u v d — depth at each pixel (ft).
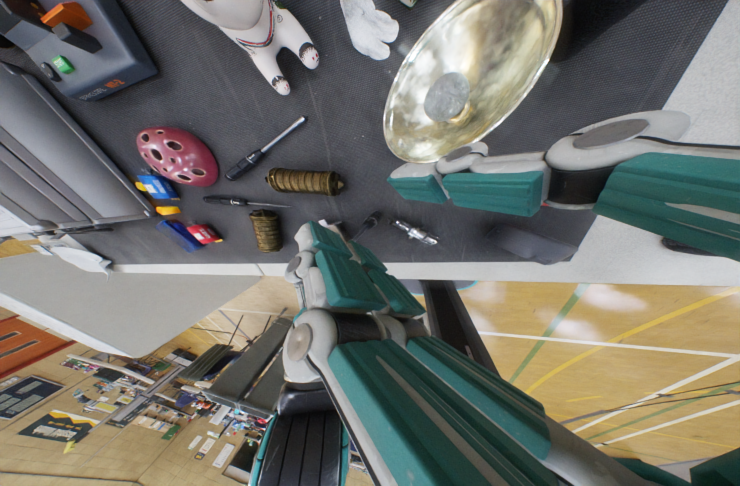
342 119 0.688
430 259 0.993
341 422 0.459
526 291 3.672
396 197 0.826
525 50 0.365
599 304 3.501
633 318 3.532
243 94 0.706
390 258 1.048
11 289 2.023
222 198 0.995
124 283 2.810
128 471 19.898
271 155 0.829
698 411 4.876
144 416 20.891
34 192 0.806
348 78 0.614
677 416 5.219
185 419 25.055
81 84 0.726
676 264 0.763
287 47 0.574
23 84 0.798
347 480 18.732
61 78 0.726
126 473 19.755
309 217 0.993
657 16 0.431
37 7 0.585
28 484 14.762
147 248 1.533
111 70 0.673
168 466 21.280
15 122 0.776
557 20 0.300
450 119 0.550
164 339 3.156
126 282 2.831
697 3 0.412
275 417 0.454
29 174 0.795
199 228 1.121
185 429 24.698
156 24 0.633
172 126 0.843
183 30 0.627
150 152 0.798
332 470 0.371
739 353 3.513
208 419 25.562
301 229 0.226
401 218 0.884
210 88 0.717
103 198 0.989
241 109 0.739
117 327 2.689
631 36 0.455
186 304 3.520
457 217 0.823
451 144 0.535
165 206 1.138
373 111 0.654
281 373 4.370
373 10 0.513
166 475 20.566
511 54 0.392
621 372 4.567
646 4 0.425
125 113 0.852
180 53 0.668
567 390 5.599
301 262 0.167
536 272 0.922
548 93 0.541
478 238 0.863
